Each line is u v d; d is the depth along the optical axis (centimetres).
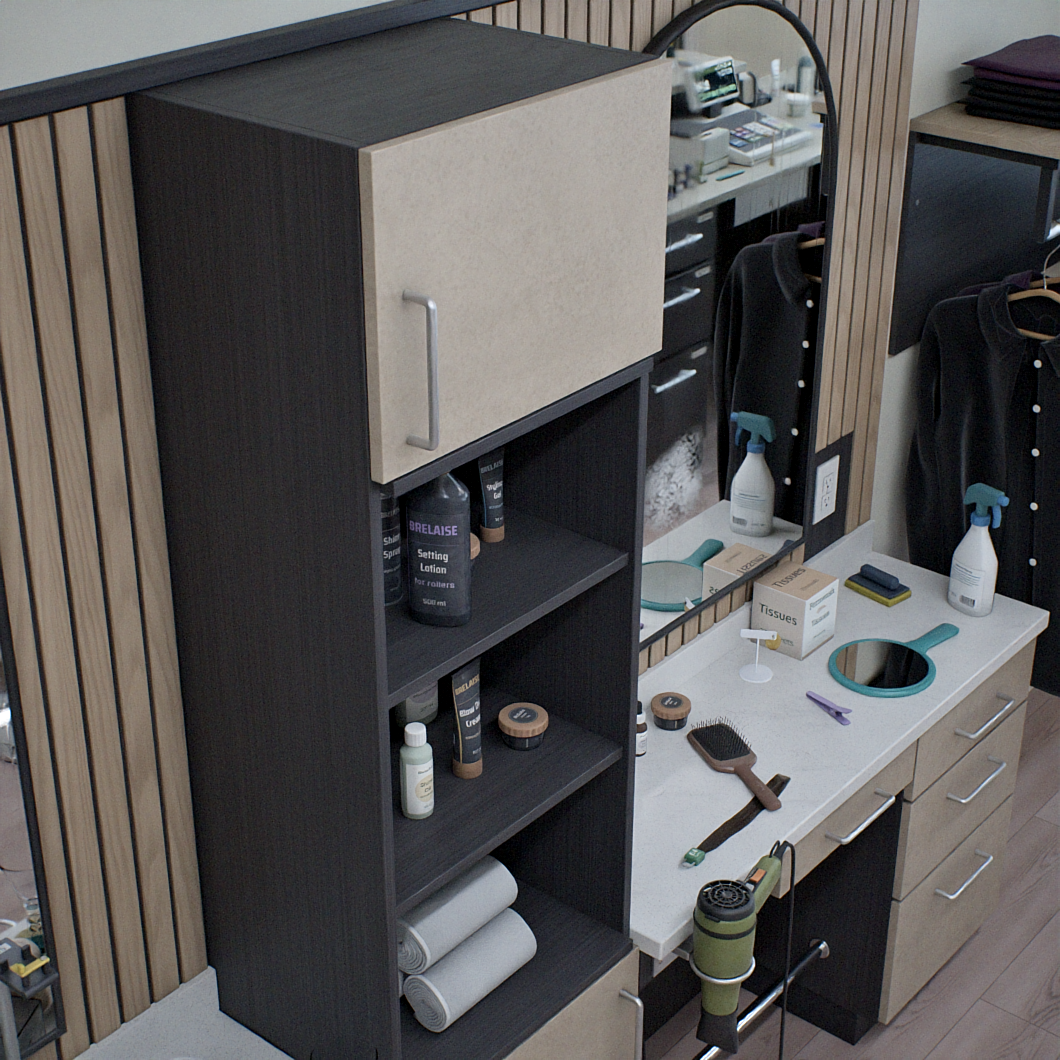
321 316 192.7
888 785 322.4
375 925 225.3
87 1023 239.1
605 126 207.6
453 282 195.2
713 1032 277.6
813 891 356.3
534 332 208.6
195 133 195.4
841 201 326.9
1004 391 355.1
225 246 198.7
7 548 205.6
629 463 237.9
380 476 195.8
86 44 197.2
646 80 211.1
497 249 199.2
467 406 203.1
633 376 226.8
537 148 199.4
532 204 201.6
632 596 245.9
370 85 202.4
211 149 194.7
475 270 197.4
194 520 220.1
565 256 209.0
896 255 354.8
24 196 193.7
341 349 192.5
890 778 322.2
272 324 198.2
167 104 196.7
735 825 293.9
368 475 196.8
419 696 258.6
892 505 386.2
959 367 362.3
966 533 378.7
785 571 342.8
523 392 210.3
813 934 360.3
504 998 258.8
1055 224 340.1
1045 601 367.9
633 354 225.3
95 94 195.8
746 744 312.5
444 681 271.9
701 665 334.9
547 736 259.1
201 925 250.0
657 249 222.7
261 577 215.4
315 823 225.9
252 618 219.4
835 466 355.8
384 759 213.6
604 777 261.8
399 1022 232.1
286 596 213.6
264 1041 251.2
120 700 226.2
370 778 215.4
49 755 219.5
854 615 353.6
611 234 214.5
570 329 213.8
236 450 210.0
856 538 369.1
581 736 259.2
